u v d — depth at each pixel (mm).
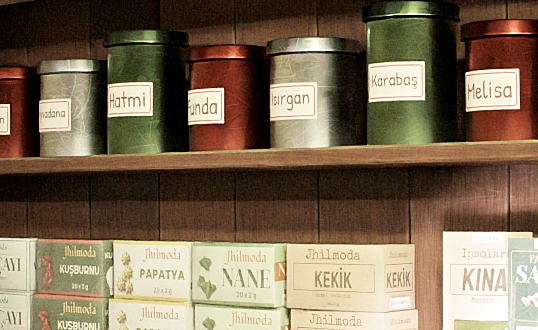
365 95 1855
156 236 2077
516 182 1717
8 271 2063
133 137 1919
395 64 1658
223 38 2005
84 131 1992
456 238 1662
